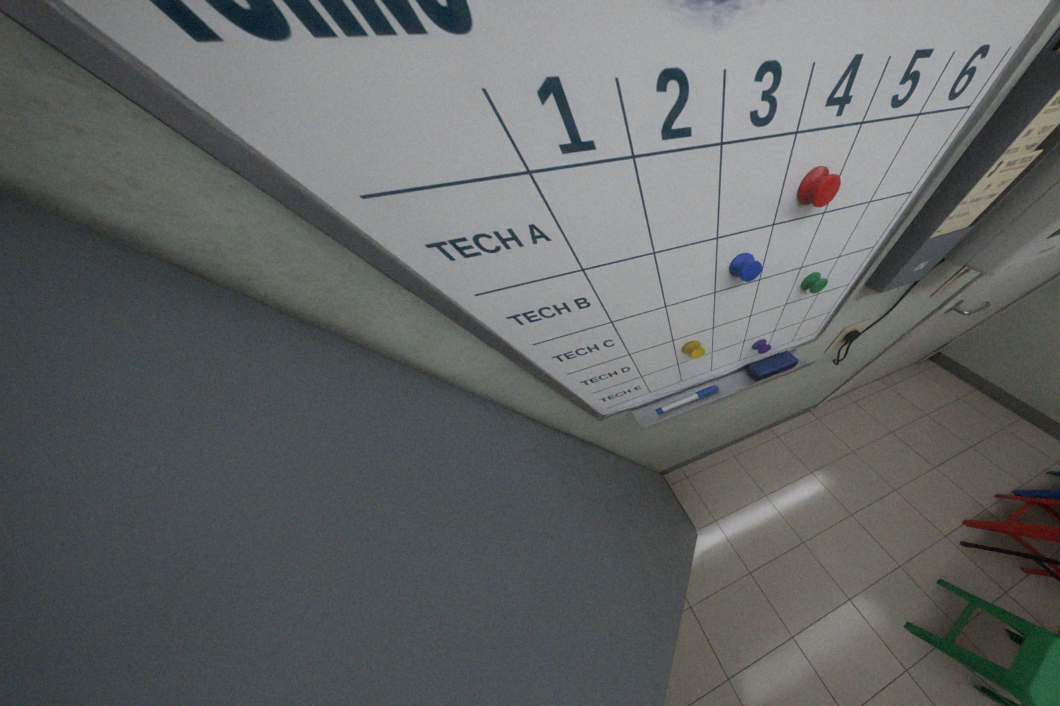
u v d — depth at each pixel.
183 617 0.073
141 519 0.076
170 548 0.078
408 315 0.194
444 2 0.095
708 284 0.282
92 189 0.104
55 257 0.091
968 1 0.159
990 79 0.210
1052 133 0.283
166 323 0.105
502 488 0.223
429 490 0.162
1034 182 0.329
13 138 0.090
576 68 0.121
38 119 0.089
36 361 0.077
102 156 0.099
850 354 0.873
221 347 0.116
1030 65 0.224
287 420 0.121
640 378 0.402
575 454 0.429
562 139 0.139
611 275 0.223
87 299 0.092
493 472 0.225
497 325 0.220
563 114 0.131
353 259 0.154
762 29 0.134
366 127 0.111
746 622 1.143
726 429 1.136
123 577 0.070
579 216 0.174
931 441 1.606
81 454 0.074
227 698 0.072
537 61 0.115
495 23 0.103
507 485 0.231
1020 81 0.232
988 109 0.246
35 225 0.091
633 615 0.286
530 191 0.152
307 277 0.152
